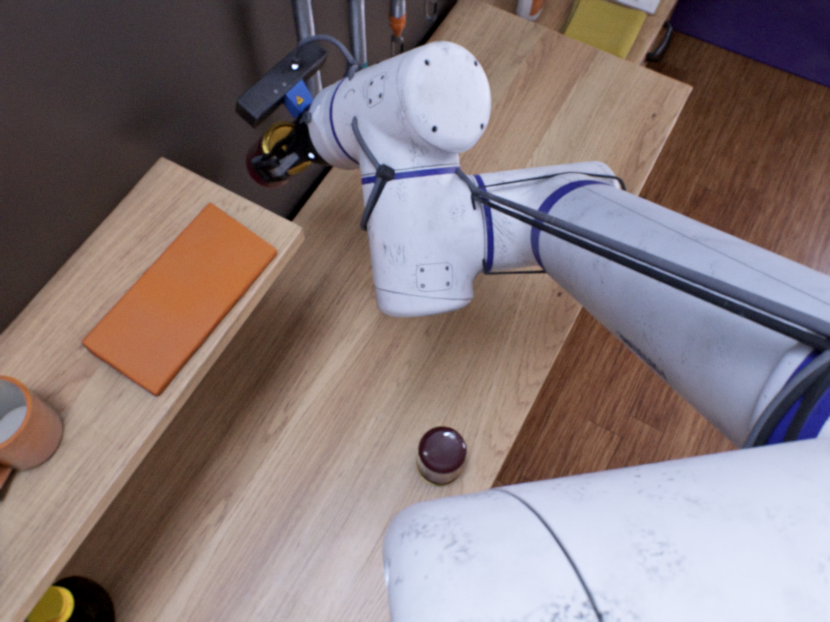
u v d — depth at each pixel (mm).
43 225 727
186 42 795
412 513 182
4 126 629
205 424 1074
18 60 611
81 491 675
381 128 661
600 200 565
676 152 2425
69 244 775
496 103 1362
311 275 1189
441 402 1097
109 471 683
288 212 1247
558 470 1938
